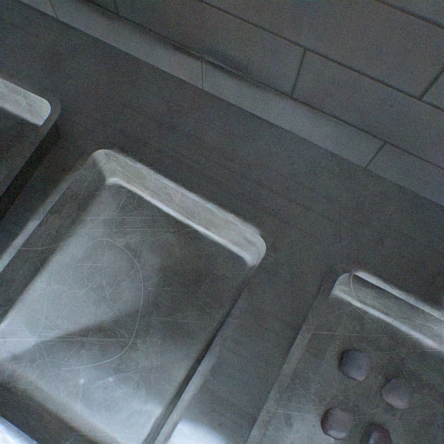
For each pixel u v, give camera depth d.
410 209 0.570
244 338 0.516
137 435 0.482
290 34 0.518
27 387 0.496
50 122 0.530
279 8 0.493
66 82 0.624
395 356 0.511
